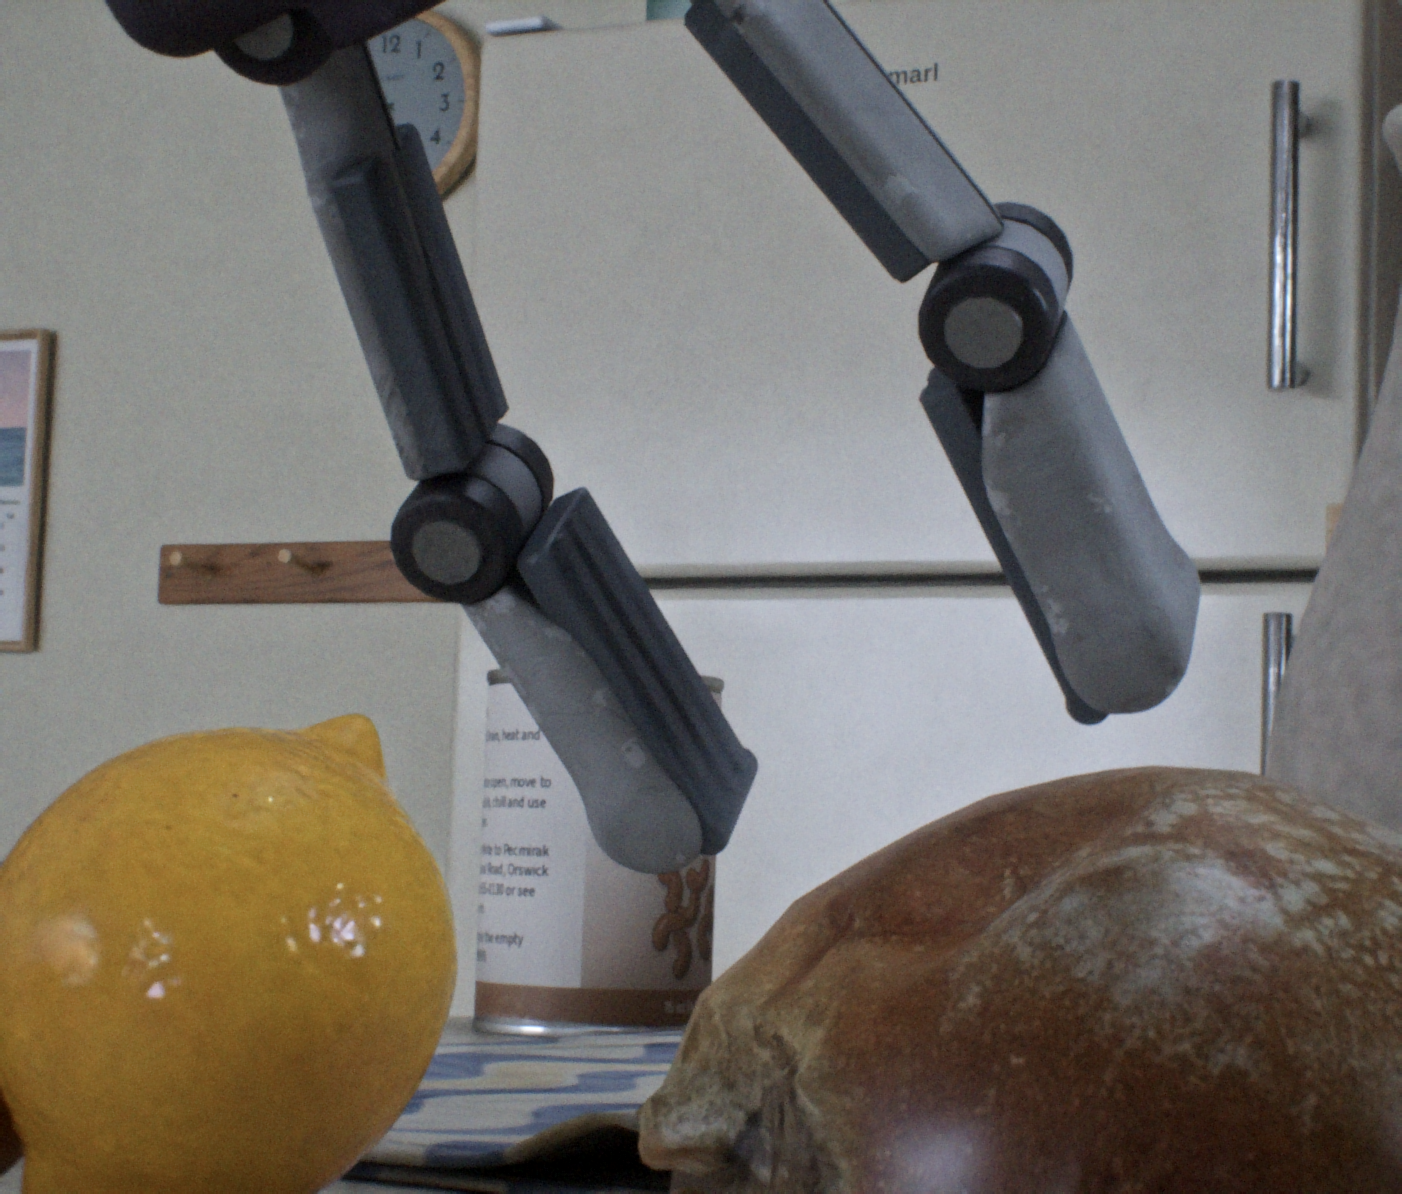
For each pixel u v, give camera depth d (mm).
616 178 2365
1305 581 2156
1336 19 2126
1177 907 259
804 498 2263
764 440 2283
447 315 263
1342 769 363
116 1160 347
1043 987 256
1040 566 253
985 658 2186
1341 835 277
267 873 346
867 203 242
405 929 356
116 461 3467
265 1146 347
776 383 2284
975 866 286
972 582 2265
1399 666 361
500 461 271
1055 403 247
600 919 853
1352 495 383
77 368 3506
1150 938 256
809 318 2278
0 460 3514
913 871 286
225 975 341
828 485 2256
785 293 2290
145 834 347
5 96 3599
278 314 3392
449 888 2359
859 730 2223
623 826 276
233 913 342
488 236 2410
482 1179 441
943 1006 260
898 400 2239
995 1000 257
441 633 3252
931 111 2254
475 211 2421
